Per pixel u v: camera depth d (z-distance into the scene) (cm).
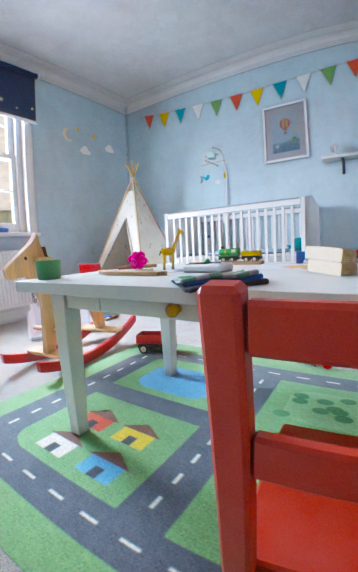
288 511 30.2
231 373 18.0
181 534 56.1
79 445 87.4
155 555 51.4
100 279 78.0
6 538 53.7
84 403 93.5
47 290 77.3
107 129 352.7
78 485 70.7
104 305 77.7
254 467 19.3
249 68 282.2
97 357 165.4
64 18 209.1
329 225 263.9
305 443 18.0
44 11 197.4
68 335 87.8
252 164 296.0
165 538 55.3
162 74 306.8
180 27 232.7
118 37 240.8
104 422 99.9
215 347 18.1
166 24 228.1
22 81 254.1
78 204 322.2
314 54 248.2
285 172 279.3
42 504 64.1
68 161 309.3
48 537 55.0
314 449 17.4
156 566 49.0
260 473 19.1
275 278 60.0
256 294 45.9
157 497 66.6
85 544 53.8
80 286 69.4
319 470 17.1
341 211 256.7
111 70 292.2
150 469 76.4
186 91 324.9
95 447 86.4
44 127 283.4
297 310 15.7
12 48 235.5
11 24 204.7
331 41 236.6
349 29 223.2
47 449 85.3
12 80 246.1
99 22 219.2
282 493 32.9
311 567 23.0
